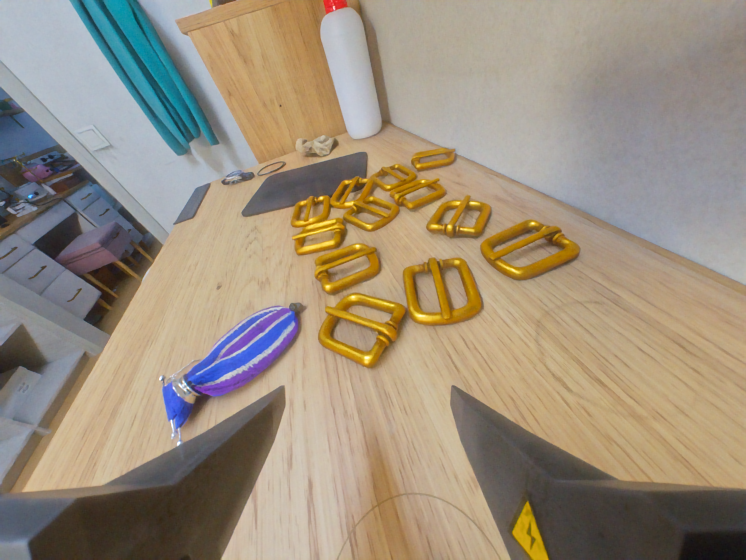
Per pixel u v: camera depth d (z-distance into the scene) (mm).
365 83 517
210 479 68
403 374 175
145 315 297
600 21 184
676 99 163
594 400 140
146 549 52
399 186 370
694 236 181
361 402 168
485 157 357
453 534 117
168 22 966
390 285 238
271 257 322
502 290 205
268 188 493
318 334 206
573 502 55
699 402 129
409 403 161
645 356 149
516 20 240
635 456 121
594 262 203
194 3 958
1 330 1393
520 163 303
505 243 241
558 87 229
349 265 273
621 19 173
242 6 486
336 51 478
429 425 150
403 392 167
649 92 174
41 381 1524
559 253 203
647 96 176
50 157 2487
